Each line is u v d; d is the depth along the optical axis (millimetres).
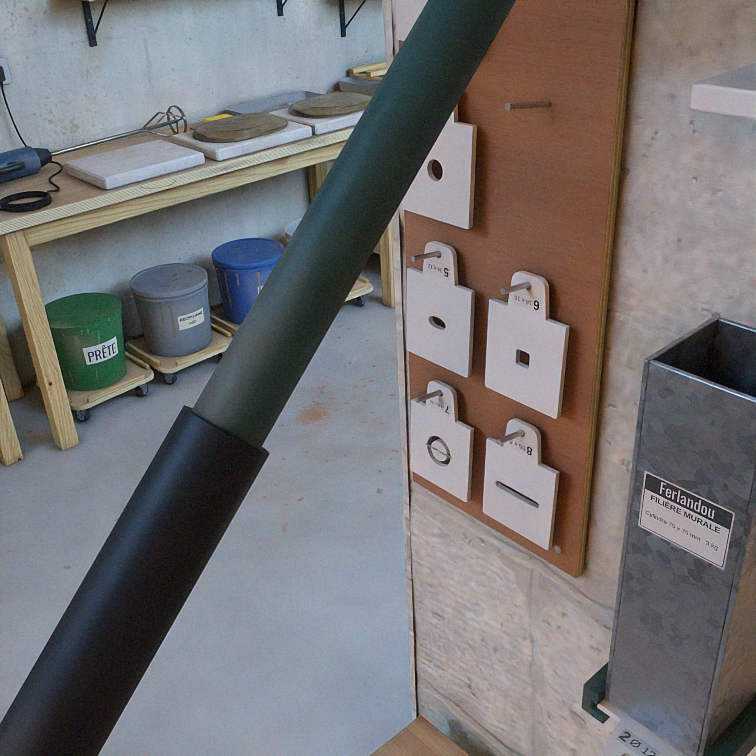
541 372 804
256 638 2171
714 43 613
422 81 272
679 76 641
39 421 3096
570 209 737
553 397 803
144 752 1902
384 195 273
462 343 870
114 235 3357
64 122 3082
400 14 771
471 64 279
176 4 3209
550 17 684
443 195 813
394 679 2043
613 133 681
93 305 3056
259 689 2035
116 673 261
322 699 2003
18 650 2172
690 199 669
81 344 2957
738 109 445
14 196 2665
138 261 3463
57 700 258
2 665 2132
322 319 272
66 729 258
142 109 3262
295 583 2333
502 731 1152
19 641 2198
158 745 1915
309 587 2318
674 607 597
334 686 2033
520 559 990
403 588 2300
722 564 552
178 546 262
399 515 2560
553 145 726
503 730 1150
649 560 598
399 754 1152
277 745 1902
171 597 266
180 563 263
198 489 262
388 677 2049
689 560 571
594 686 685
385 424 2984
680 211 679
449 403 926
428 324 899
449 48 273
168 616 268
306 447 2885
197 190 2944
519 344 813
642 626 626
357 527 2522
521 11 702
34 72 2959
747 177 632
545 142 731
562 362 782
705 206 663
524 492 884
